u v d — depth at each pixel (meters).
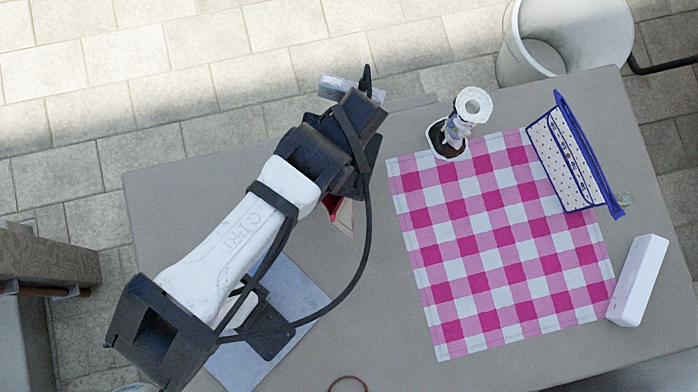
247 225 0.569
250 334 0.527
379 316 0.978
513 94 1.066
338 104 0.666
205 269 0.543
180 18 1.645
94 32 1.622
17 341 1.324
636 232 1.029
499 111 1.059
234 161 1.016
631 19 1.392
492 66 1.663
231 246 0.557
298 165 0.619
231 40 1.638
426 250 1.003
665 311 1.005
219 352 0.946
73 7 1.632
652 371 1.221
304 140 0.620
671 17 1.722
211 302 0.533
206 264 0.545
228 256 0.553
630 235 1.027
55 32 1.615
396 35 1.667
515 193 1.030
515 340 0.981
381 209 1.013
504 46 1.515
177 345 0.521
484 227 1.016
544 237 1.018
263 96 1.611
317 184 0.603
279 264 0.977
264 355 0.939
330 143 0.633
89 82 1.597
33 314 1.403
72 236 1.512
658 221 1.035
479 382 0.966
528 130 1.043
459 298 0.990
